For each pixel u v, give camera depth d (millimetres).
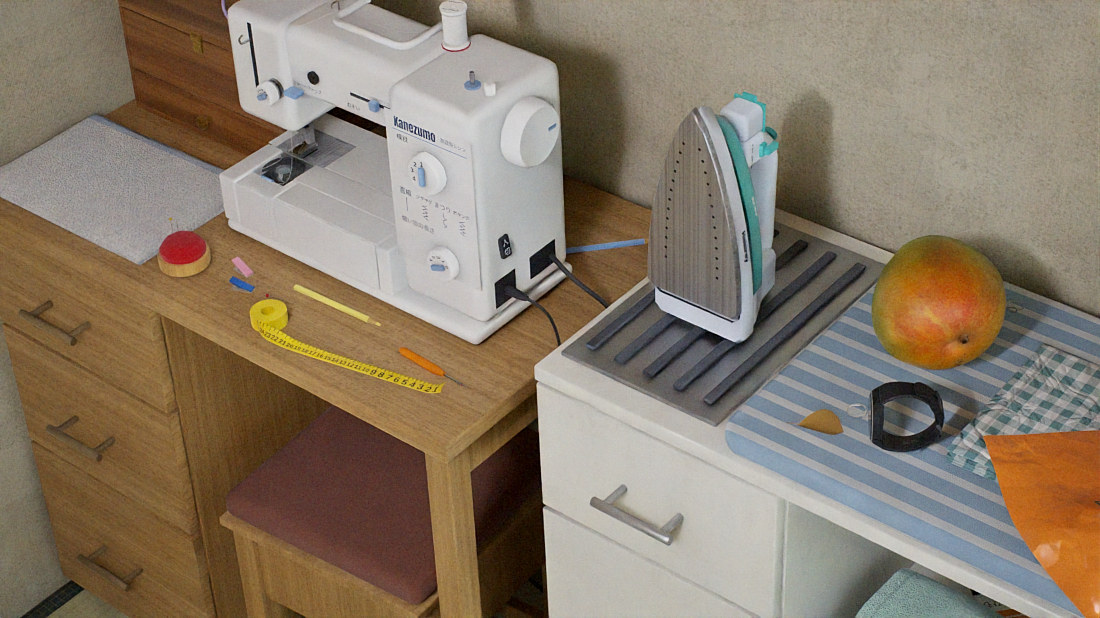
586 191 2520
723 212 2022
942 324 1980
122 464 2659
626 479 2120
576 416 2123
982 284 1994
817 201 2328
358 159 2442
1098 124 2032
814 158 2299
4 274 2614
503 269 2250
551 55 2495
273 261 2427
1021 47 2047
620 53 2417
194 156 2623
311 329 2317
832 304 2182
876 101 2201
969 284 1986
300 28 2281
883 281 2029
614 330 2154
